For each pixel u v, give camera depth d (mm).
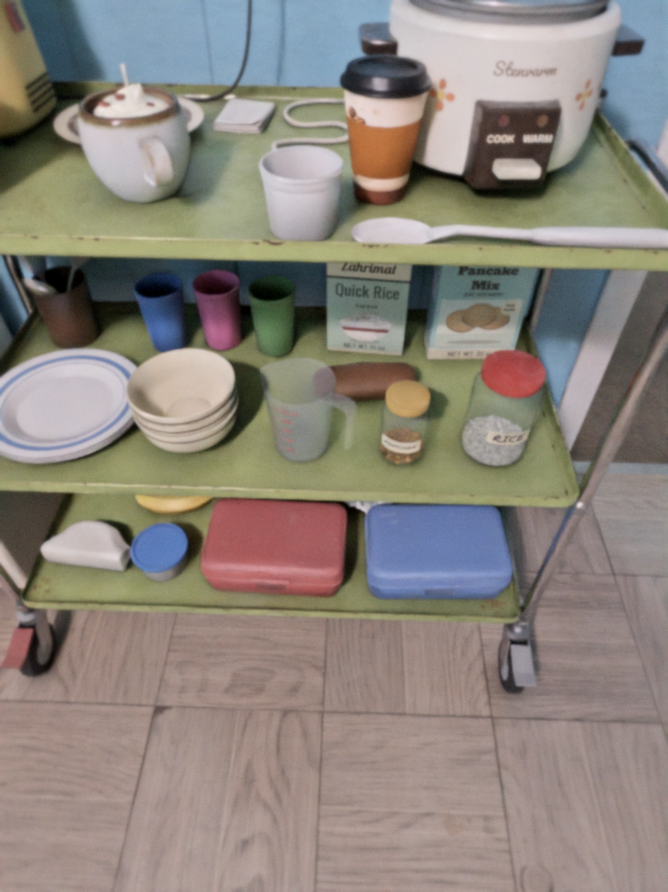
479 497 776
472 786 1013
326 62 828
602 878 928
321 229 549
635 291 1060
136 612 1222
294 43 812
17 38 678
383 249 527
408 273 885
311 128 752
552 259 529
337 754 1044
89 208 601
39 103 722
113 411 869
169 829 966
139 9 790
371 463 834
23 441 820
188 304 1063
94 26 805
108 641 1179
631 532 1369
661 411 1641
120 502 1191
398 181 596
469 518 1069
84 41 818
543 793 1007
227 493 786
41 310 948
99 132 546
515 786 1013
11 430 838
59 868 929
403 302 921
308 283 1081
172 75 845
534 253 526
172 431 772
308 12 787
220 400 776
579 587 1271
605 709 1101
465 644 1183
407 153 577
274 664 1151
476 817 982
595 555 1326
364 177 593
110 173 571
